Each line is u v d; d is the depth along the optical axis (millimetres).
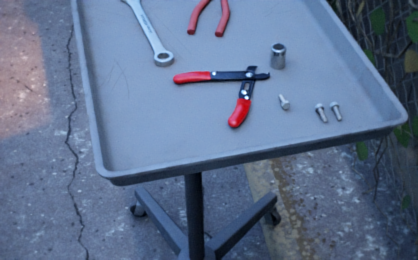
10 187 1881
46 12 2604
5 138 2041
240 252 1692
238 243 1715
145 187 1872
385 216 1746
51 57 2367
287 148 747
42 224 1775
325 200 1821
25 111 2139
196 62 903
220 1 1024
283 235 1730
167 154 767
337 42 911
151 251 1700
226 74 870
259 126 801
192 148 774
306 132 791
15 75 2290
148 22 971
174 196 1844
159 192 1857
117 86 866
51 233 1750
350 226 1749
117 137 791
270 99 839
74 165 1945
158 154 767
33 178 1907
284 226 1755
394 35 1519
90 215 1797
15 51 2402
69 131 2060
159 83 869
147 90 858
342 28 904
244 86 853
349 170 1907
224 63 900
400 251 1681
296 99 838
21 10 2621
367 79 836
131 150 773
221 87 860
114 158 763
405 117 761
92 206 1821
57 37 2464
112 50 929
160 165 709
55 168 1937
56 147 2005
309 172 1904
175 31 962
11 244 1723
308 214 1784
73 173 1920
